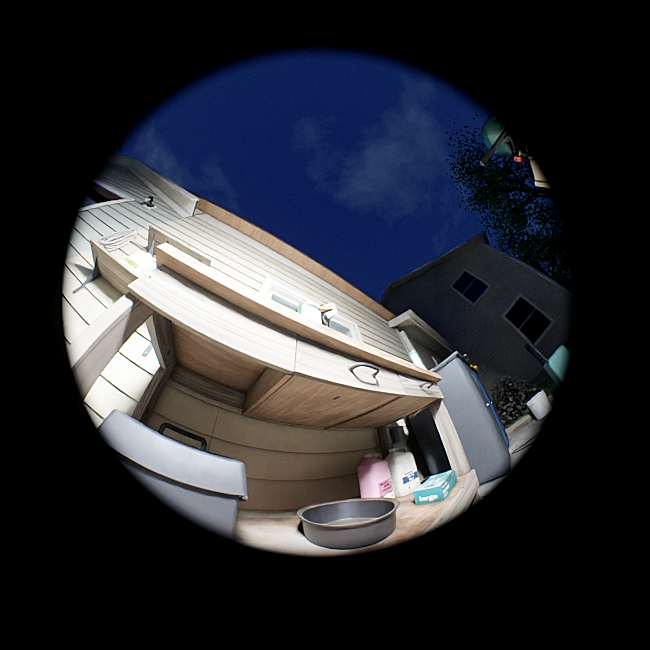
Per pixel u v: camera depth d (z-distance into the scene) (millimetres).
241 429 534
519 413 804
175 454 131
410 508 204
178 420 382
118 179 875
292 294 1726
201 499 92
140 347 456
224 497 119
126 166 1229
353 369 432
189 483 102
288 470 472
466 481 204
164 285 256
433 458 599
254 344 320
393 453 569
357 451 720
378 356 519
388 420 769
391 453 576
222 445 428
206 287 337
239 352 287
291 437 631
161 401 386
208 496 104
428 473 678
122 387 280
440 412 611
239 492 138
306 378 362
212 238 1579
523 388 888
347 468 589
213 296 339
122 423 94
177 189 1389
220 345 275
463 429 570
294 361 352
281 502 320
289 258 2434
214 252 1420
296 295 1734
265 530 143
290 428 675
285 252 2380
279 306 409
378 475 411
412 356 957
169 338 408
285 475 443
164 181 1364
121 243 628
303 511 229
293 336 414
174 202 1571
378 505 247
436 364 3024
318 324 453
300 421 617
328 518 234
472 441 468
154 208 1180
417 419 898
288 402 459
